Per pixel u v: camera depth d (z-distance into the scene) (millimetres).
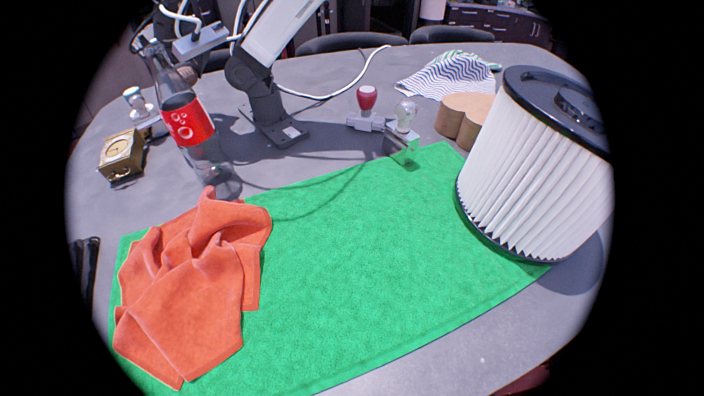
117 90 2346
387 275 268
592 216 195
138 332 214
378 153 415
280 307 248
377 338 226
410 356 217
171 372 202
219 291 252
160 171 406
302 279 268
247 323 238
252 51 360
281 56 2485
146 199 362
